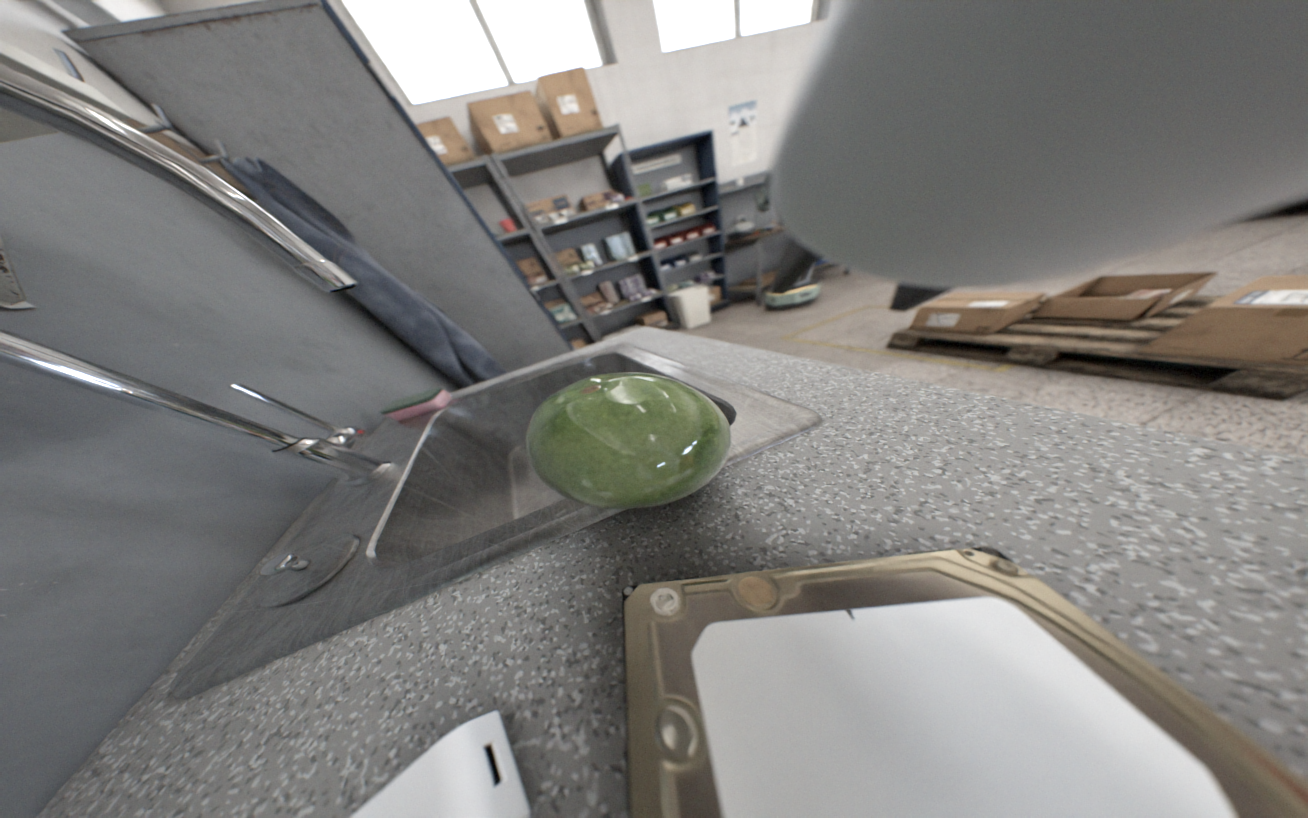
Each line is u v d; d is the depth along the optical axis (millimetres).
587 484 112
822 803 63
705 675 86
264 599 184
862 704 74
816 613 92
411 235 860
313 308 571
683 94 2149
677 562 141
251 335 395
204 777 116
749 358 323
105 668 154
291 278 582
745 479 175
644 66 1976
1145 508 111
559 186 2267
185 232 429
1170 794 55
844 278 3250
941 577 92
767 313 2881
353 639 151
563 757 94
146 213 393
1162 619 86
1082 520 113
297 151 683
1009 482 132
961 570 92
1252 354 843
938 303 1426
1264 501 103
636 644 98
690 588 108
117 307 282
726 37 2105
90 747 138
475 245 933
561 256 2530
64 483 185
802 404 224
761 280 3140
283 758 114
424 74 1753
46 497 176
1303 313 752
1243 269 1445
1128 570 97
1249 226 1813
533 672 117
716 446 121
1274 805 51
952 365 1394
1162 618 86
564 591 143
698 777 71
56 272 261
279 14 563
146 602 179
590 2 1773
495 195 2159
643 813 68
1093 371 1108
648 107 2130
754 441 197
